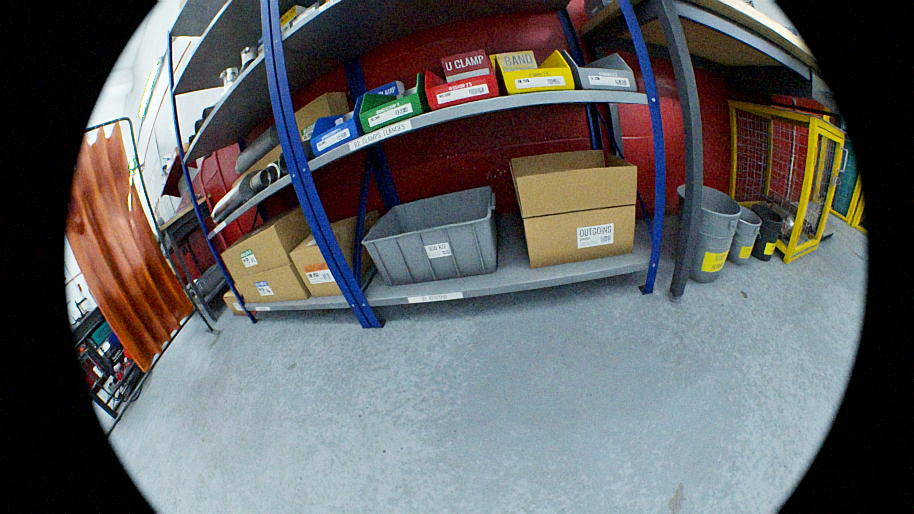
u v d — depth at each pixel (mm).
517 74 424
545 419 445
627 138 842
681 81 282
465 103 460
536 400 494
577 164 754
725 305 456
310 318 967
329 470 375
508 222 1006
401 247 719
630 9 243
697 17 150
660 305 588
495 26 667
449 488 342
